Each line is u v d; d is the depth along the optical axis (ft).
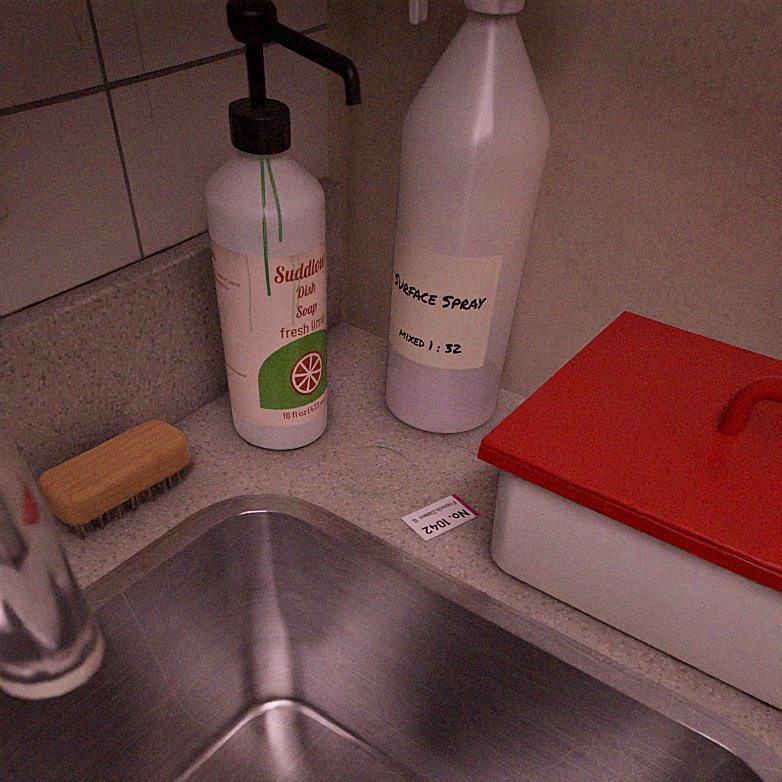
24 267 1.319
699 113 1.400
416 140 1.341
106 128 1.326
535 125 1.319
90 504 1.393
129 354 1.522
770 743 1.217
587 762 1.427
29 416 1.405
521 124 1.302
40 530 0.463
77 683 0.552
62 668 0.533
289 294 1.403
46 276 1.358
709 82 1.368
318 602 1.659
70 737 1.438
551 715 1.410
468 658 1.460
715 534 1.094
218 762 1.851
